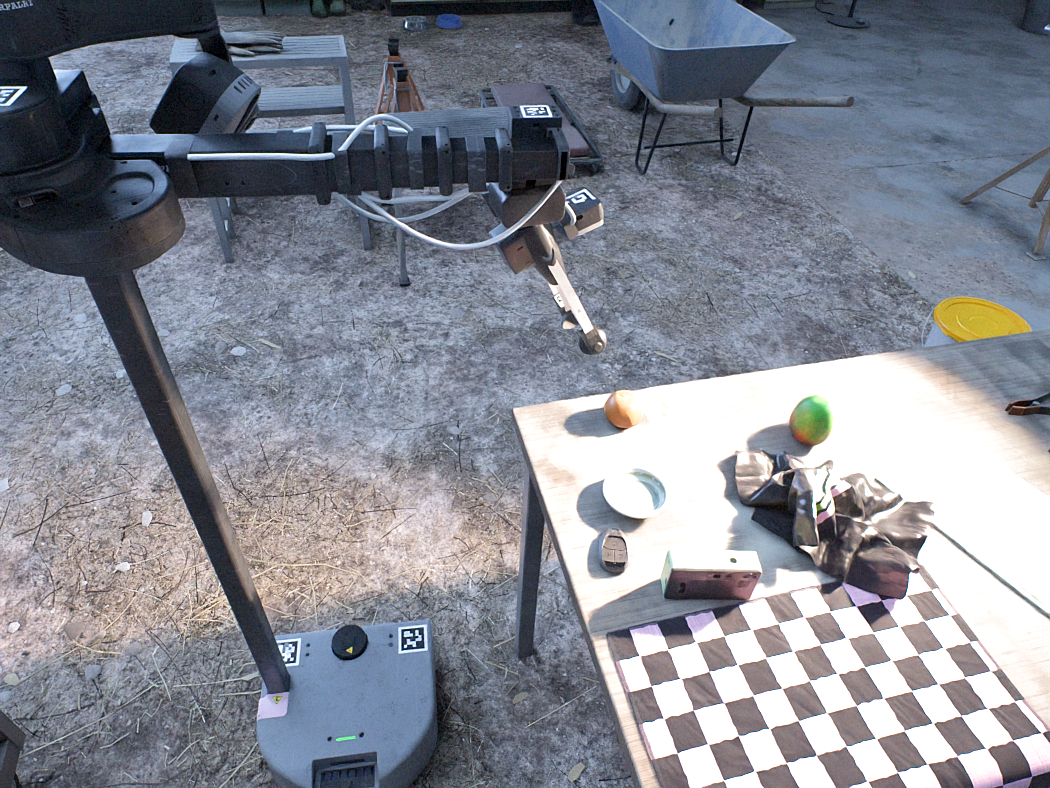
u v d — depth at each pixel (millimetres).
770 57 3179
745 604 935
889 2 6065
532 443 1133
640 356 2502
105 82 4108
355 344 2478
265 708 1406
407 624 1549
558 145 709
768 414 1204
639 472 1073
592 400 1211
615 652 879
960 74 4795
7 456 2057
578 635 1719
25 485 1983
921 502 1051
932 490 1089
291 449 2119
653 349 2533
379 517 1950
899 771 787
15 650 1640
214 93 712
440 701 1590
